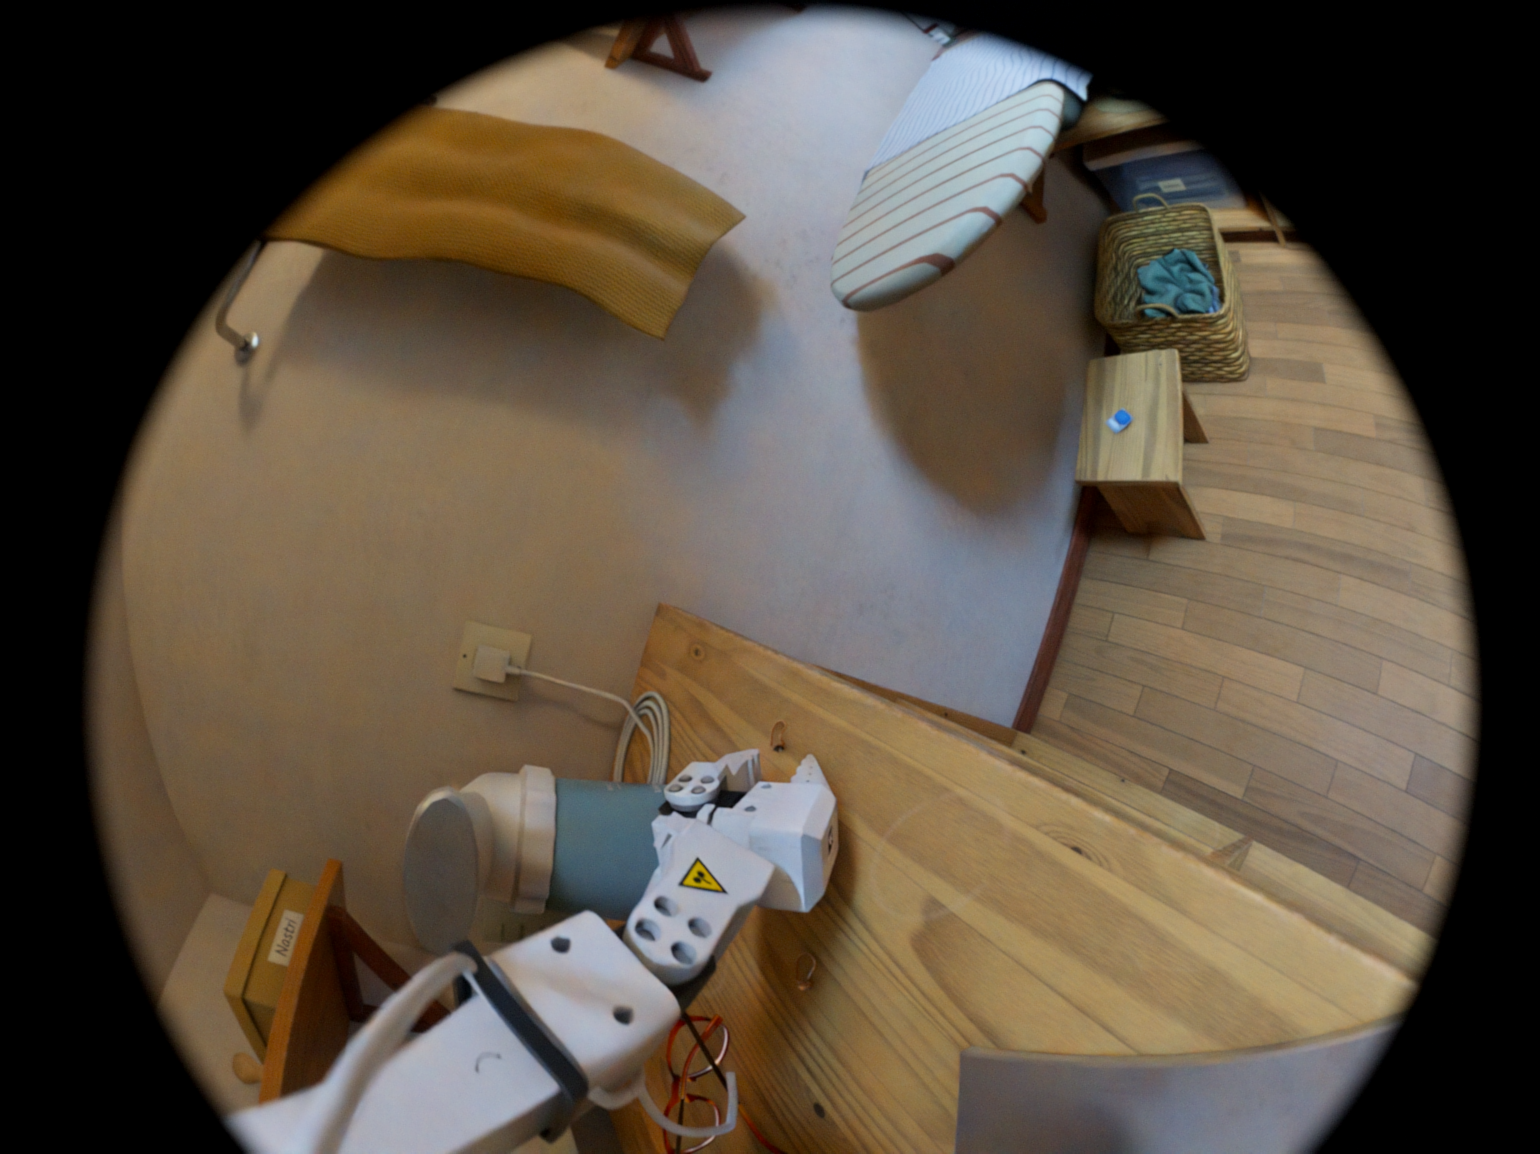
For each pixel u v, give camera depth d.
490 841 0.241
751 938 0.297
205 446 0.236
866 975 0.214
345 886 0.481
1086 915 0.139
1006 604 0.916
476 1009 0.072
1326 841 0.457
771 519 0.642
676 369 0.519
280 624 0.372
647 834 0.297
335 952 0.348
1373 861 0.357
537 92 0.233
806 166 0.461
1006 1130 0.122
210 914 0.318
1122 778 0.789
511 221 0.278
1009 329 0.731
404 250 0.238
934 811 0.206
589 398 0.485
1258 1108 0.056
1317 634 0.524
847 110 0.426
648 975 0.097
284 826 0.418
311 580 0.383
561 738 0.595
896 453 0.700
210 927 0.302
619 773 0.576
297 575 0.371
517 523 0.495
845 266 0.417
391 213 0.203
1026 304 0.733
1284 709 0.577
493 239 0.277
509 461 0.467
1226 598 0.702
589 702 0.600
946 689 0.896
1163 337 0.657
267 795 0.398
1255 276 0.488
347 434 0.355
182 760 0.307
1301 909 0.083
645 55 0.243
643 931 0.111
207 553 0.284
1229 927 0.095
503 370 0.425
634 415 0.517
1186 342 0.625
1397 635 0.362
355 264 0.262
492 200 0.259
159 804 0.267
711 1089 0.296
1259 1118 0.054
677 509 0.581
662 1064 0.366
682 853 0.138
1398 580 0.352
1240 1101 0.063
